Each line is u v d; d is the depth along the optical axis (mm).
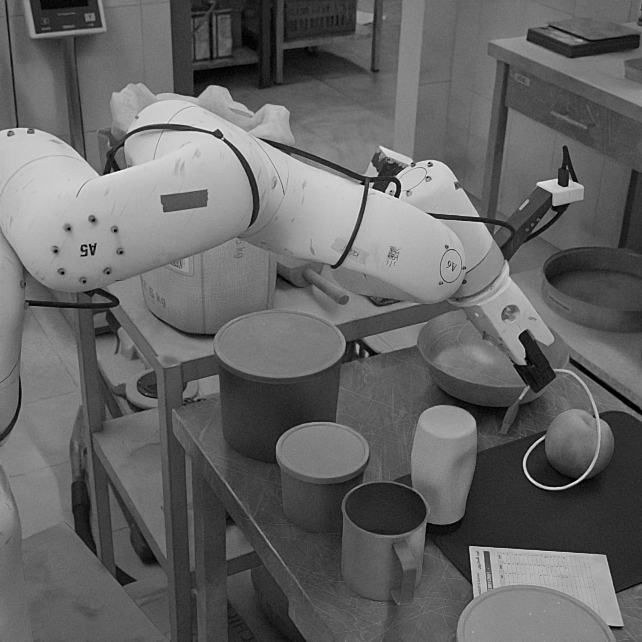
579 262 3333
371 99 5254
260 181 821
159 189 776
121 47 3527
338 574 1144
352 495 1129
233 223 820
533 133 3837
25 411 2881
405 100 4261
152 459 1848
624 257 3313
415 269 960
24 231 755
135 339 1521
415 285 968
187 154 787
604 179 3561
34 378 3022
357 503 1143
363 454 1190
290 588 1150
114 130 1438
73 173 780
